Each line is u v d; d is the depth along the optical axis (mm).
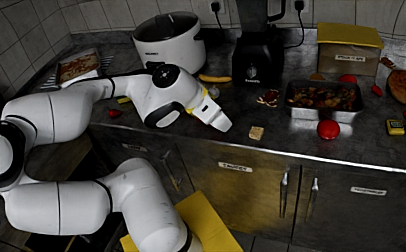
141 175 594
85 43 1774
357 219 923
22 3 1345
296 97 885
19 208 404
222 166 991
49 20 1577
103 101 1207
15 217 400
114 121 1081
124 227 1696
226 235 842
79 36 1744
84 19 1639
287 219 1107
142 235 498
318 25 1029
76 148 1151
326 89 898
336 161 746
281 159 824
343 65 991
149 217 513
